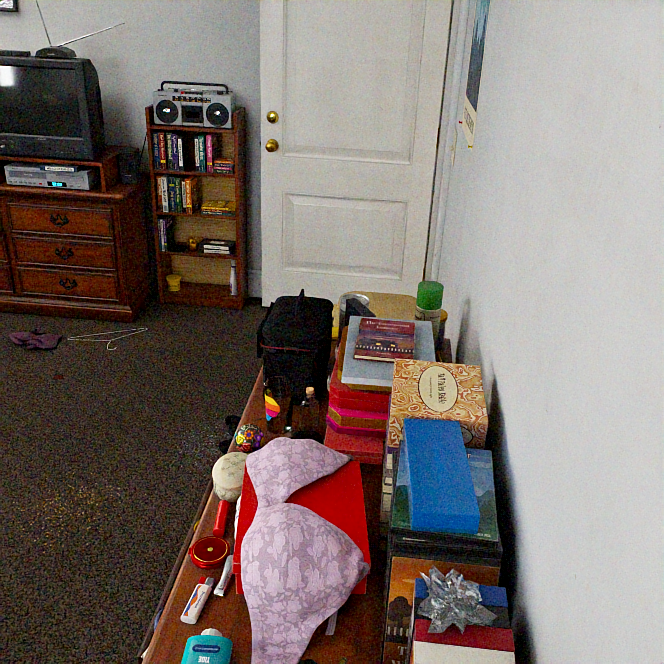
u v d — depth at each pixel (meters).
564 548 0.666
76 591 2.127
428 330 1.404
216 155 3.735
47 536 2.329
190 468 2.684
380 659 0.912
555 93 0.873
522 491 0.874
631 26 0.593
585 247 0.679
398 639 0.890
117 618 2.044
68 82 3.252
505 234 1.176
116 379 3.252
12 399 3.065
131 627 2.018
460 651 0.734
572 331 0.701
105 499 2.505
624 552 0.509
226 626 0.979
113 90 3.730
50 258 3.669
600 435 0.586
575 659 0.603
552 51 0.913
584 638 0.584
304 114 3.524
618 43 0.626
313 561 0.925
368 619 1.000
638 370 0.511
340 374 1.301
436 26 3.271
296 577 0.908
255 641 0.938
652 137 0.521
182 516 2.443
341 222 3.751
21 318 3.783
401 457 0.989
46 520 2.397
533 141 0.993
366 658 0.942
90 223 3.558
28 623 2.016
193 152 3.806
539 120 0.962
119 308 3.761
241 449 1.317
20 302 3.802
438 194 3.667
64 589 2.132
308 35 3.358
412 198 3.643
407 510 0.889
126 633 1.999
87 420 2.944
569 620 0.630
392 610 0.879
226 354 3.514
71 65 3.207
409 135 3.515
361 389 1.281
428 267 3.851
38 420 2.929
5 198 3.556
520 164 1.085
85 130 3.335
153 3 3.518
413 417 1.033
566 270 0.745
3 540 2.305
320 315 1.546
